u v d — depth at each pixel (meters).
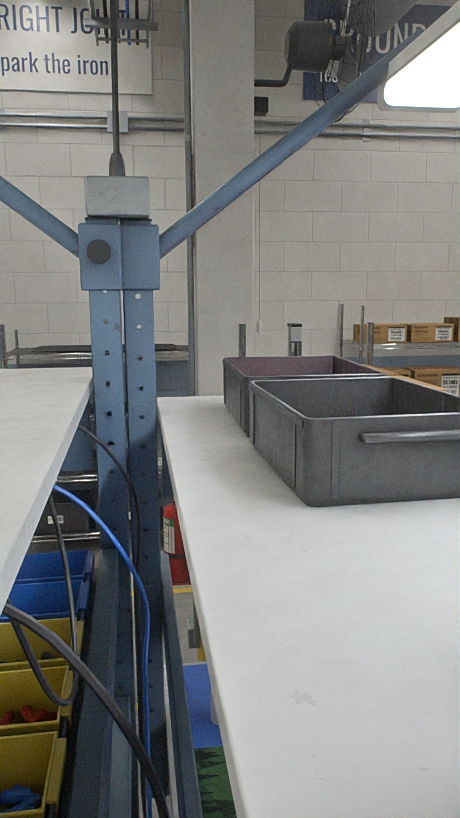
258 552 0.541
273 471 0.780
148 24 3.651
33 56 4.143
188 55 2.129
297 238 4.604
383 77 1.093
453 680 0.363
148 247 1.074
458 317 4.548
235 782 0.299
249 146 2.194
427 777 0.291
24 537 0.443
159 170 4.389
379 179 4.608
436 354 4.911
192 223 1.090
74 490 4.538
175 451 0.879
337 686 0.358
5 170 4.255
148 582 1.241
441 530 0.587
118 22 3.628
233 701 0.346
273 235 4.576
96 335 1.080
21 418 0.796
